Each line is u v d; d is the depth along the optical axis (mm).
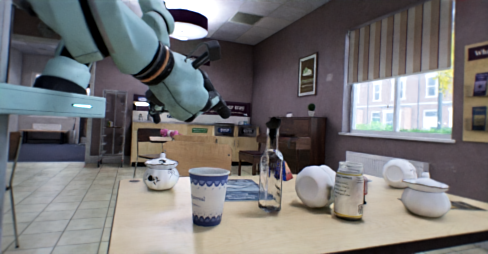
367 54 3792
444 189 707
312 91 4823
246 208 725
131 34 317
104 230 2405
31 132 9532
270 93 6308
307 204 745
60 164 5556
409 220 691
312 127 4289
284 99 5718
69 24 273
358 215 662
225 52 7007
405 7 3291
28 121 9504
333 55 4388
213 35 6615
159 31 841
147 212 657
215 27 6054
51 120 9744
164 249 473
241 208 723
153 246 482
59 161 5914
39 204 3021
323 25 4661
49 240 2165
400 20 3353
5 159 1033
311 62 4895
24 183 3904
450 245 602
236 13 5248
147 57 340
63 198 3280
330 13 4510
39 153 6997
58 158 6322
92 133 5924
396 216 718
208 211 582
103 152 5584
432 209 703
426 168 2882
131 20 317
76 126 10017
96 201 3222
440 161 2804
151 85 389
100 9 278
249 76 7237
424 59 3045
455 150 2681
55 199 3227
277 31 6140
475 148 2528
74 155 6925
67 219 2621
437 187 702
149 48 340
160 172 850
